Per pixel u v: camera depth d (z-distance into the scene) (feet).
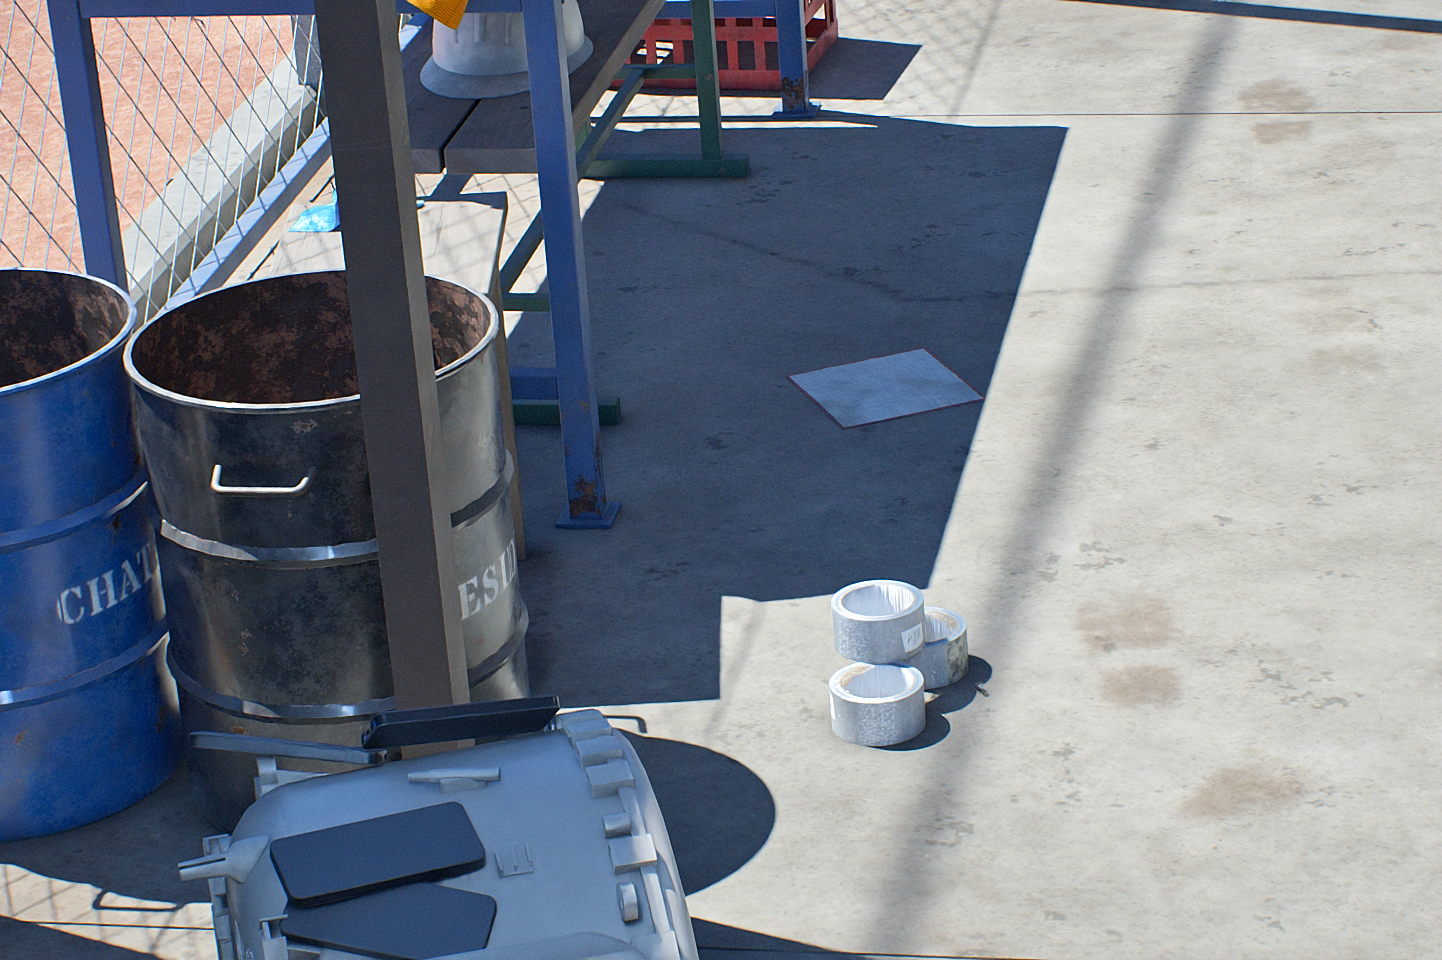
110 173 15.187
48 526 12.770
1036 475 15.441
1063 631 14.101
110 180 15.188
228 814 13.024
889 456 15.729
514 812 9.562
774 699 13.757
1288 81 19.925
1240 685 13.595
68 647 12.967
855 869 12.570
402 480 11.979
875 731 13.342
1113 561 14.632
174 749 13.524
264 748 9.935
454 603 12.285
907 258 17.881
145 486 13.190
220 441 12.334
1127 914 12.176
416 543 12.063
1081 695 13.612
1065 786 12.994
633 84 18.761
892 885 12.455
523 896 9.365
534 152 15.279
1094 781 13.013
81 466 12.808
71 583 12.902
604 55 16.376
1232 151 18.960
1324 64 20.147
